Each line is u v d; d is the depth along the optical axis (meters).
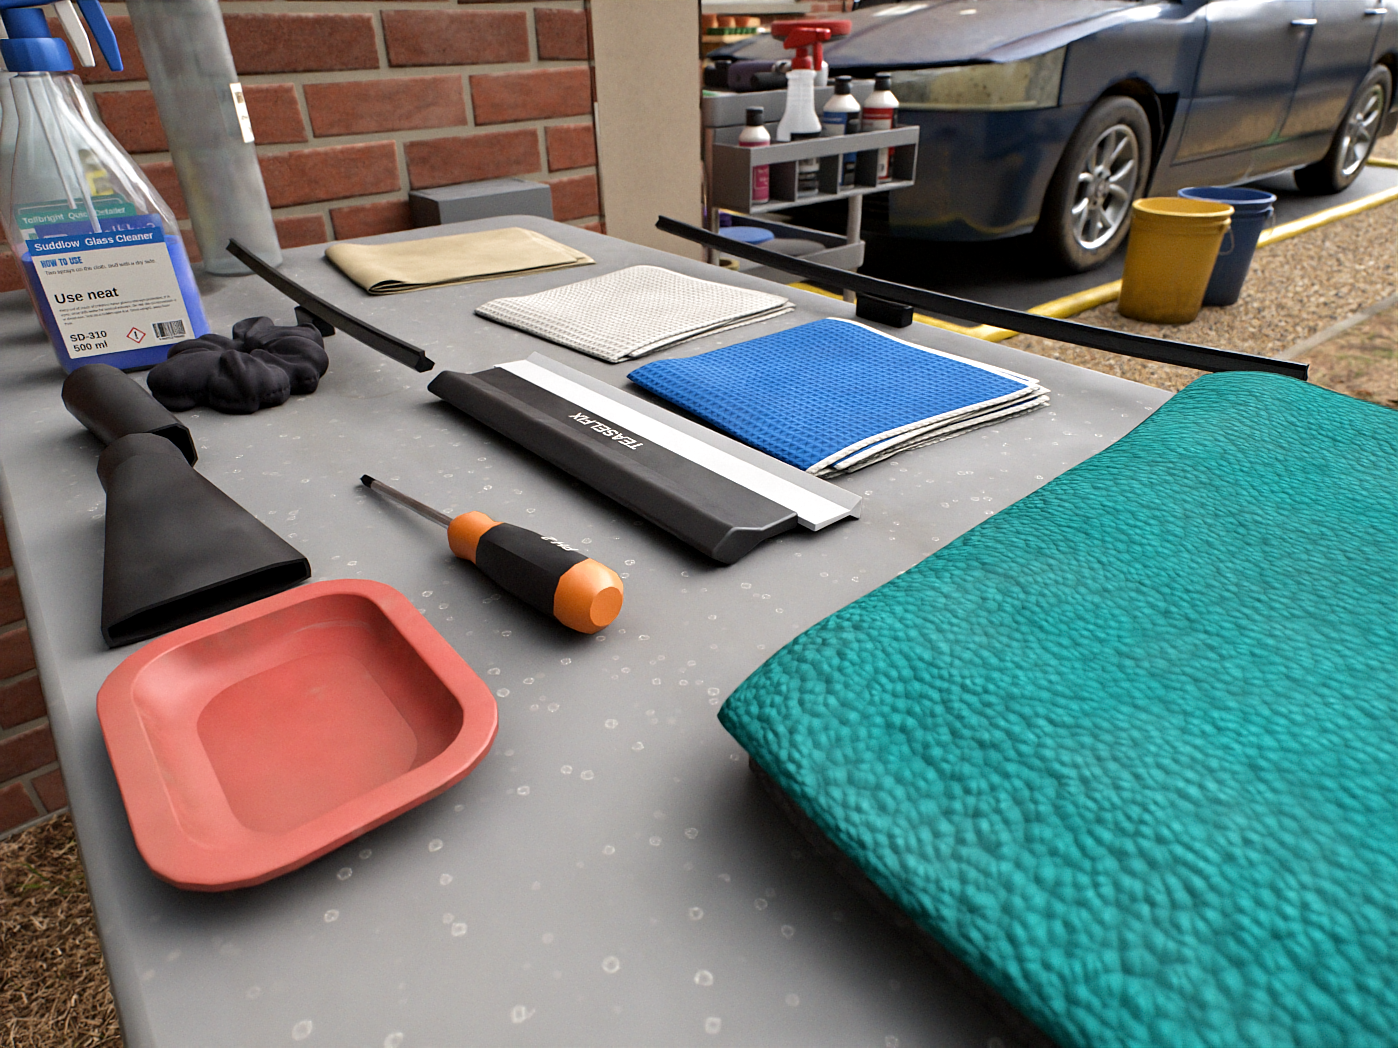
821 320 0.683
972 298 3.382
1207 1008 0.183
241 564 0.373
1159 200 3.125
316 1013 0.220
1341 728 0.241
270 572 0.392
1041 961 0.196
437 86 1.194
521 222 1.088
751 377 0.577
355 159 1.162
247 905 0.248
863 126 1.746
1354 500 0.352
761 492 0.437
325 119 1.124
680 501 0.410
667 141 1.448
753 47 3.918
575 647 0.347
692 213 1.534
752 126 1.555
